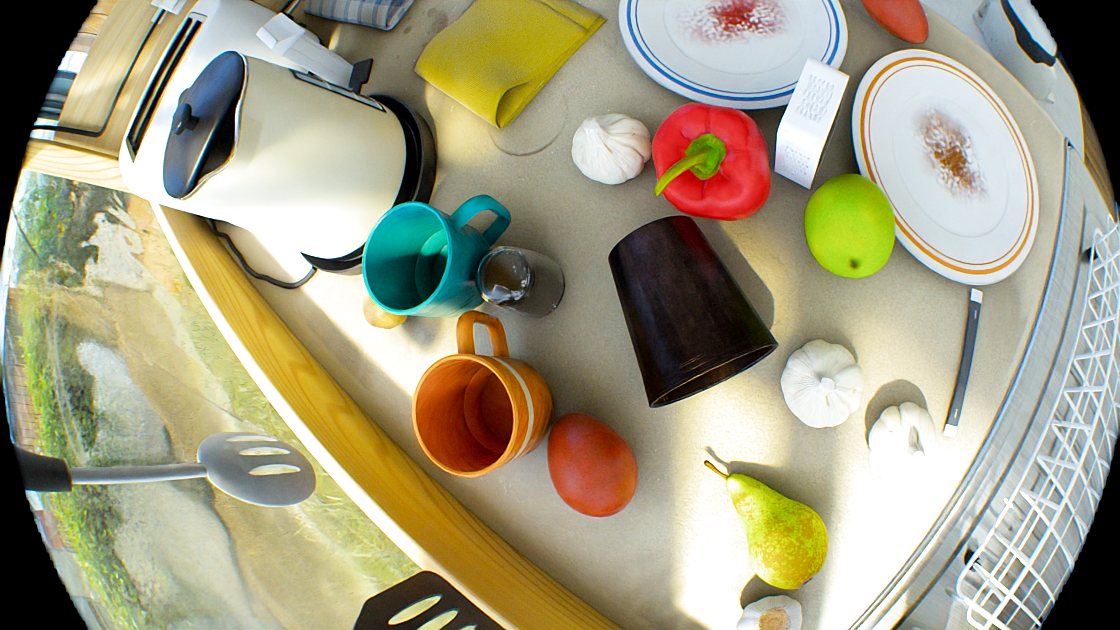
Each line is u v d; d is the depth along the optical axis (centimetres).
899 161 32.3
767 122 36.6
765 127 36.6
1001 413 28.4
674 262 31.4
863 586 31.5
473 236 39.0
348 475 36.7
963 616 27.2
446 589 27.5
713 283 30.8
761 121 36.7
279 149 31.3
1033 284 27.6
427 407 36.5
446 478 43.9
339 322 48.9
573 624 35.1
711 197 31.8
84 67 30.5
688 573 36.6
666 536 37.4
